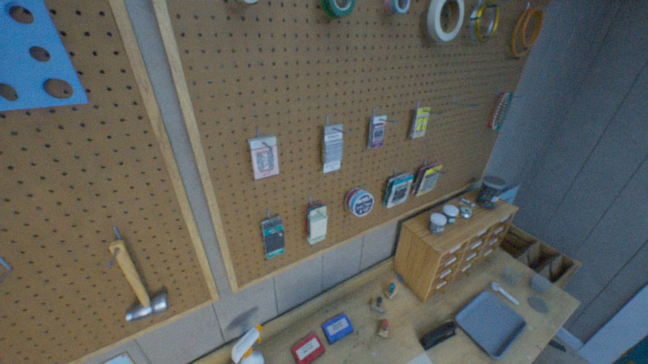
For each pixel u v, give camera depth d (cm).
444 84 80.3
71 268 47.6
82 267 48.6
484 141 111.8
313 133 62.6
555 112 147.2
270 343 90.0
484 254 119.7
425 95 77.9
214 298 69.3
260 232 67.9
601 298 153.5
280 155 60.5
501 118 101.5
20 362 50.4
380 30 59.5
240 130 52.7
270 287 84.0
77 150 40.4
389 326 96.0
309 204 72.8
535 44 102.7
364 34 57.8
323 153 63.4
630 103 125.3
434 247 91.9
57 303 49.1
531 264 164.3
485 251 118.2
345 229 87.2
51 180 40.4
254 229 66.4
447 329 90.0
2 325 45.9
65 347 53.9
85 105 38.5
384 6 57.3
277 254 70.4
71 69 34.4
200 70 44.3
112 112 40.6
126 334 60.3
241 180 58.0
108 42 36.8
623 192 134.7
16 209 39.7
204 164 51.6
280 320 90.2
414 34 65.2
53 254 45.1
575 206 153.8
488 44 82.9
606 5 120.2
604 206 142.5
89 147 41.0
